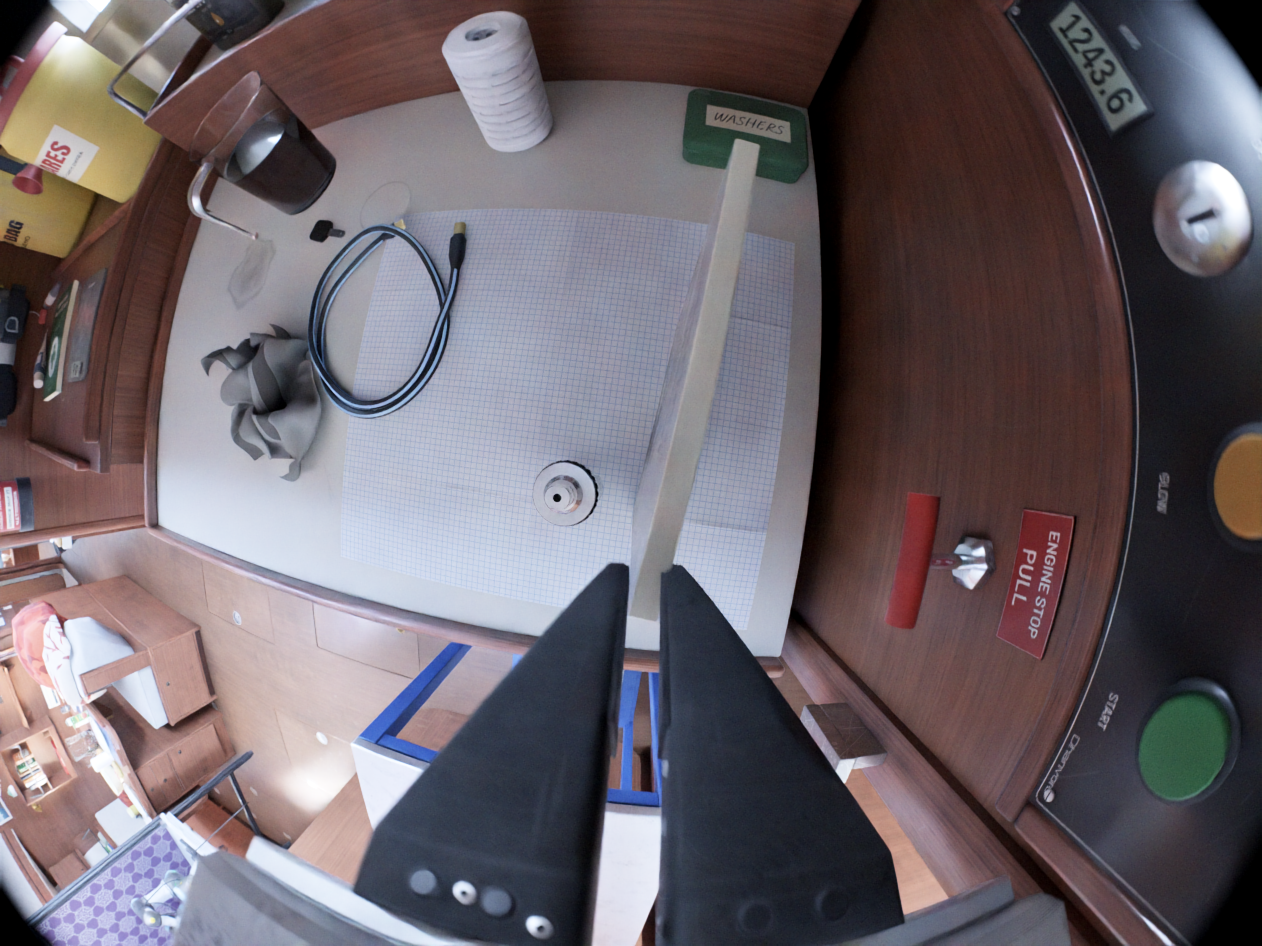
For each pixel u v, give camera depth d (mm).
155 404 319
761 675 70
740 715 62
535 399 312
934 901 464
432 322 311
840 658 268
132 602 1130
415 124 302
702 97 262
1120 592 53
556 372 311
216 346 321
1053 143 57
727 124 263
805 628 330
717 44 229
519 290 308
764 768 52
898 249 224
